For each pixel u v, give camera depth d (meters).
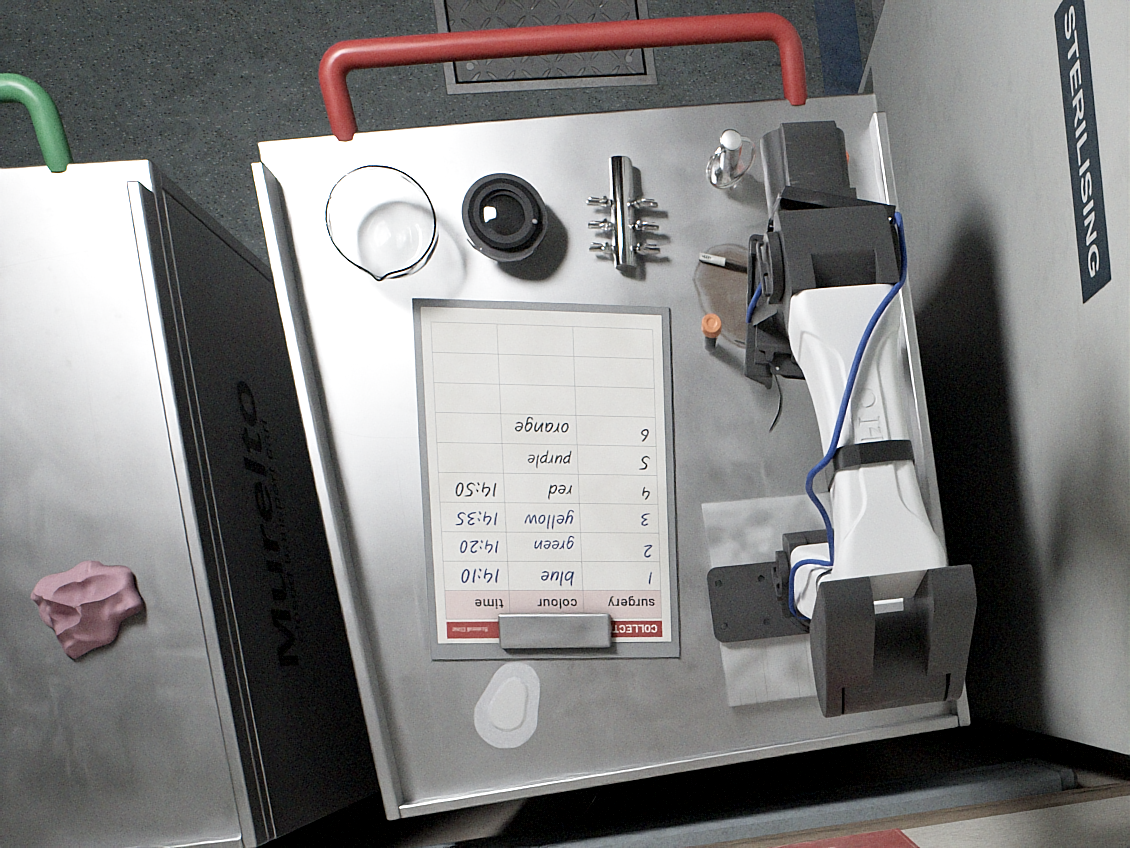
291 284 0.968
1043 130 1.027
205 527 0.985
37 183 0.934
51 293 0.948
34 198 0.935
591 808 1.525
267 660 1.095
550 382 1.034
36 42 1.702
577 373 1.037
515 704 1.067
